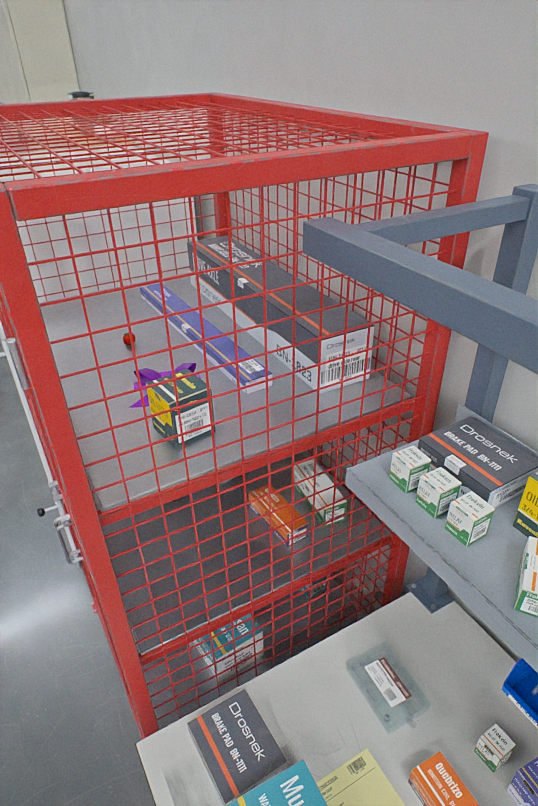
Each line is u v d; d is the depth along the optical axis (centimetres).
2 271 58.7
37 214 57.6
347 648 119.1
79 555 206.8
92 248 177.7
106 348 131.7
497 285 47.5
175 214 185.9
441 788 92.3
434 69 92.3
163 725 138.2
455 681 112.6
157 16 181.5
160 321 143.9
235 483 152.5
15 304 61.0
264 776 94.1
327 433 104.5
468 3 83.5
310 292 125.8
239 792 92.1
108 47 233.4
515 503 86.2
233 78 150.6
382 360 129.4
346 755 101.2
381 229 66.0
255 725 101.1
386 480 91.2
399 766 99.6
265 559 130.0
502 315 43.7
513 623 68.6
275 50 129.9
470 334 47.2
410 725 105.5
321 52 115.8
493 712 107.3
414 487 88.6
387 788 96.6
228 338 128.2
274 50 130.2
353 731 104.7
